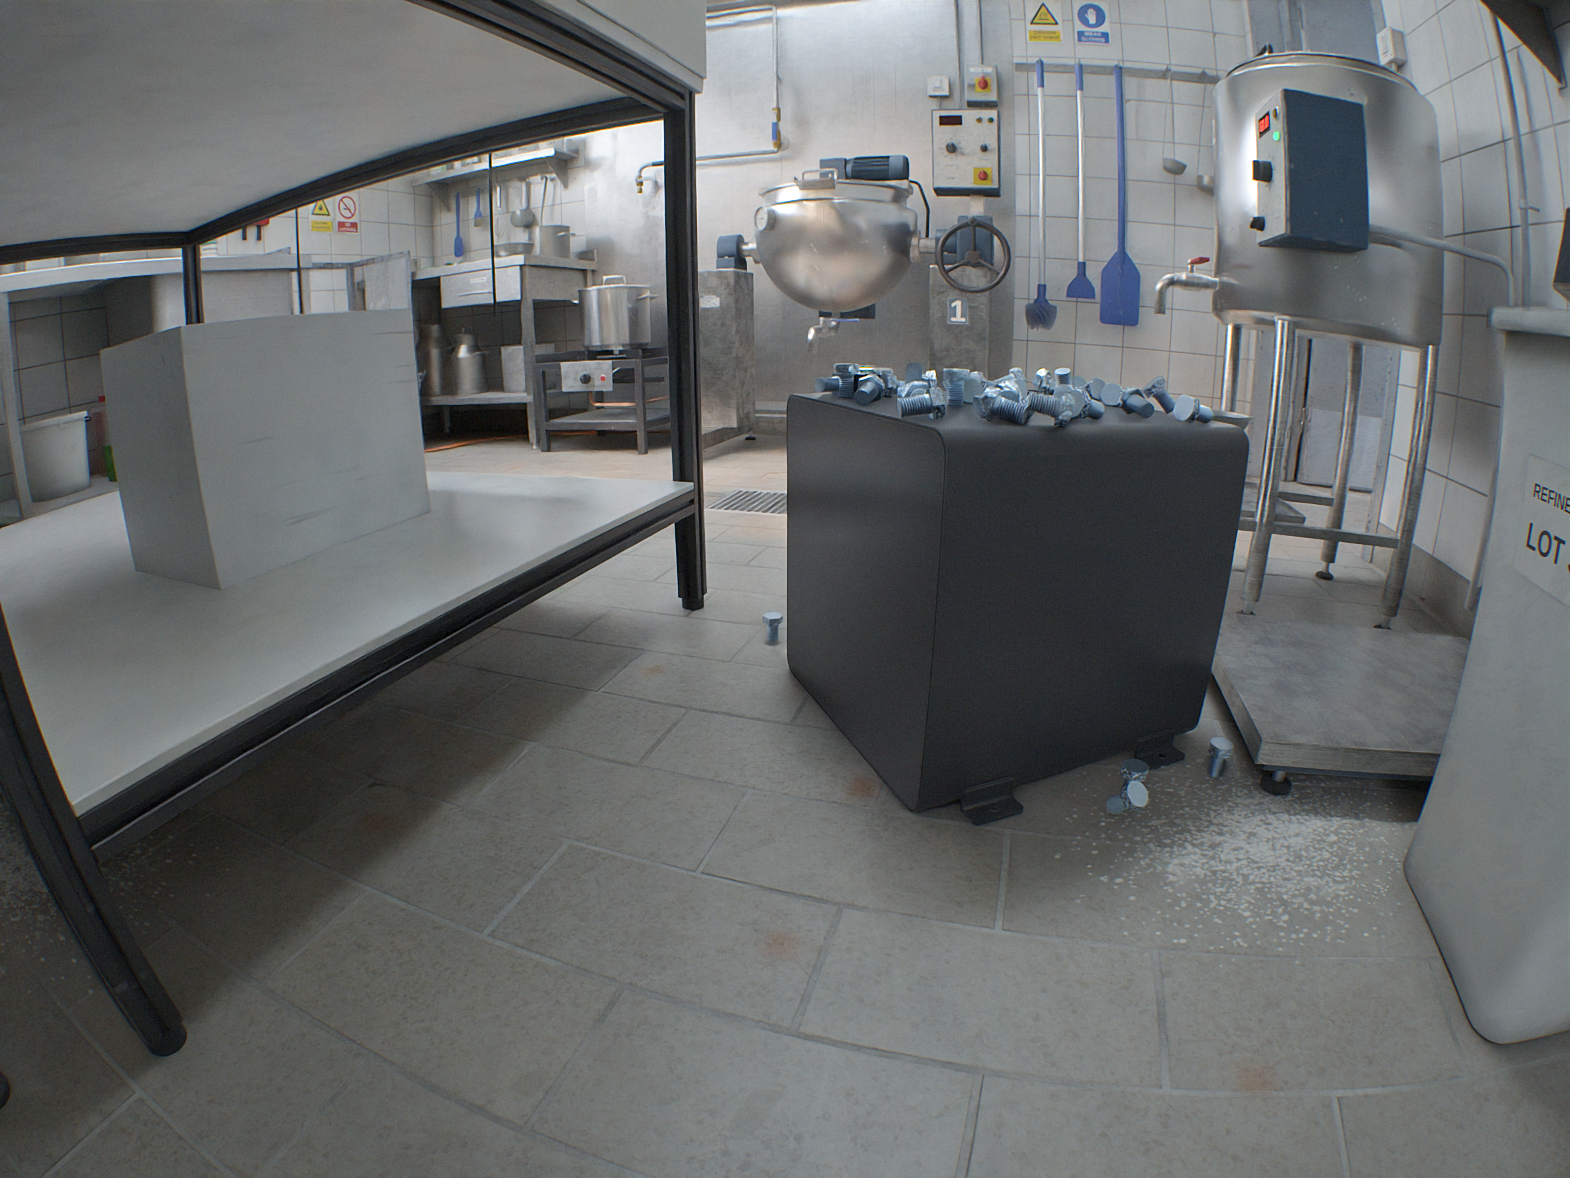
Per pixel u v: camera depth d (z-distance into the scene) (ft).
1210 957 1.738
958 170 7.694
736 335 9.055
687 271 3.756
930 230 9.535
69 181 2.797
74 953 1.564
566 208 11.125
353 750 2.868
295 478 2.802
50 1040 1.229
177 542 2.552
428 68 2.764
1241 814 2.335
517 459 9.751
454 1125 1.346
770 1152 1.332
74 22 1.300
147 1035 1.284
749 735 3.044
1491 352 3.175
